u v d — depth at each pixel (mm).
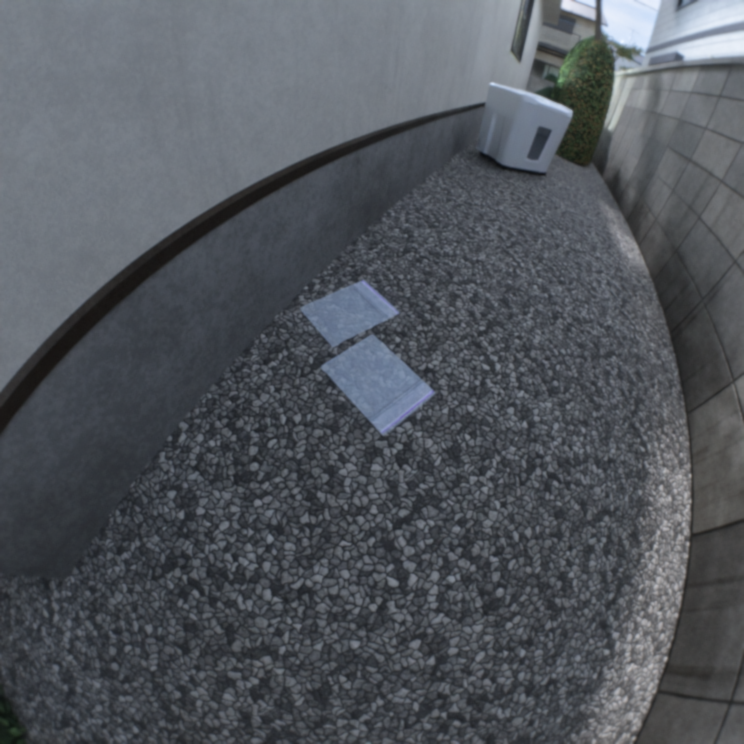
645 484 506
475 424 595
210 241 440
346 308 759
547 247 1025
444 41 709
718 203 550
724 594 224
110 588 365
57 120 153
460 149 1651
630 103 1424
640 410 622
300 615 389
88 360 324
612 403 632
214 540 448
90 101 170
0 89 82
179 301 441
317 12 307
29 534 271
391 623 386
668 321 839
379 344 699
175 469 512
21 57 78
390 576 433
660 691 202
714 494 394
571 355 714
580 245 1082
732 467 367
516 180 1457
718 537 323
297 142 490
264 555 442
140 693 260
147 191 300
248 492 502
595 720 217
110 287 315
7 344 209
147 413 469
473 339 723
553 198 1377
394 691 315
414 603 406
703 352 601
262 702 292
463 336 726
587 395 644
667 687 194
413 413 605
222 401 600
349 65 461
